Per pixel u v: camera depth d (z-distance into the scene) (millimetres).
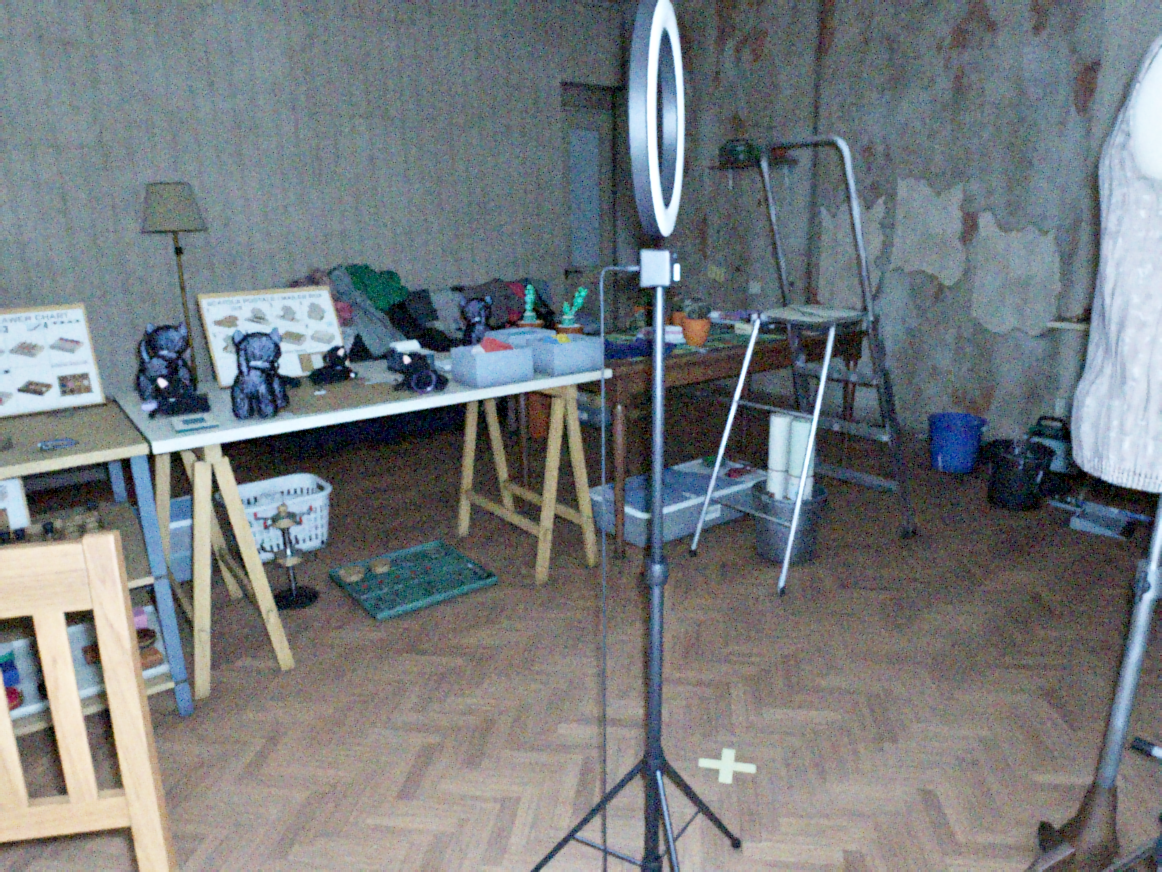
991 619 2425
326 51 4697
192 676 2194
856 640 2326
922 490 3619
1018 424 4119
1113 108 3491
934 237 4302
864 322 2663
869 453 4221
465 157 5410
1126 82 3428
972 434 3770
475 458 4272
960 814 1617
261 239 4704
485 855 1546
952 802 1653
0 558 829
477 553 3017
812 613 2497
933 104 4164
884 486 3014
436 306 5193
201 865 1520
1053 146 3729
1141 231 902
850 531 3156
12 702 1838
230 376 2455
